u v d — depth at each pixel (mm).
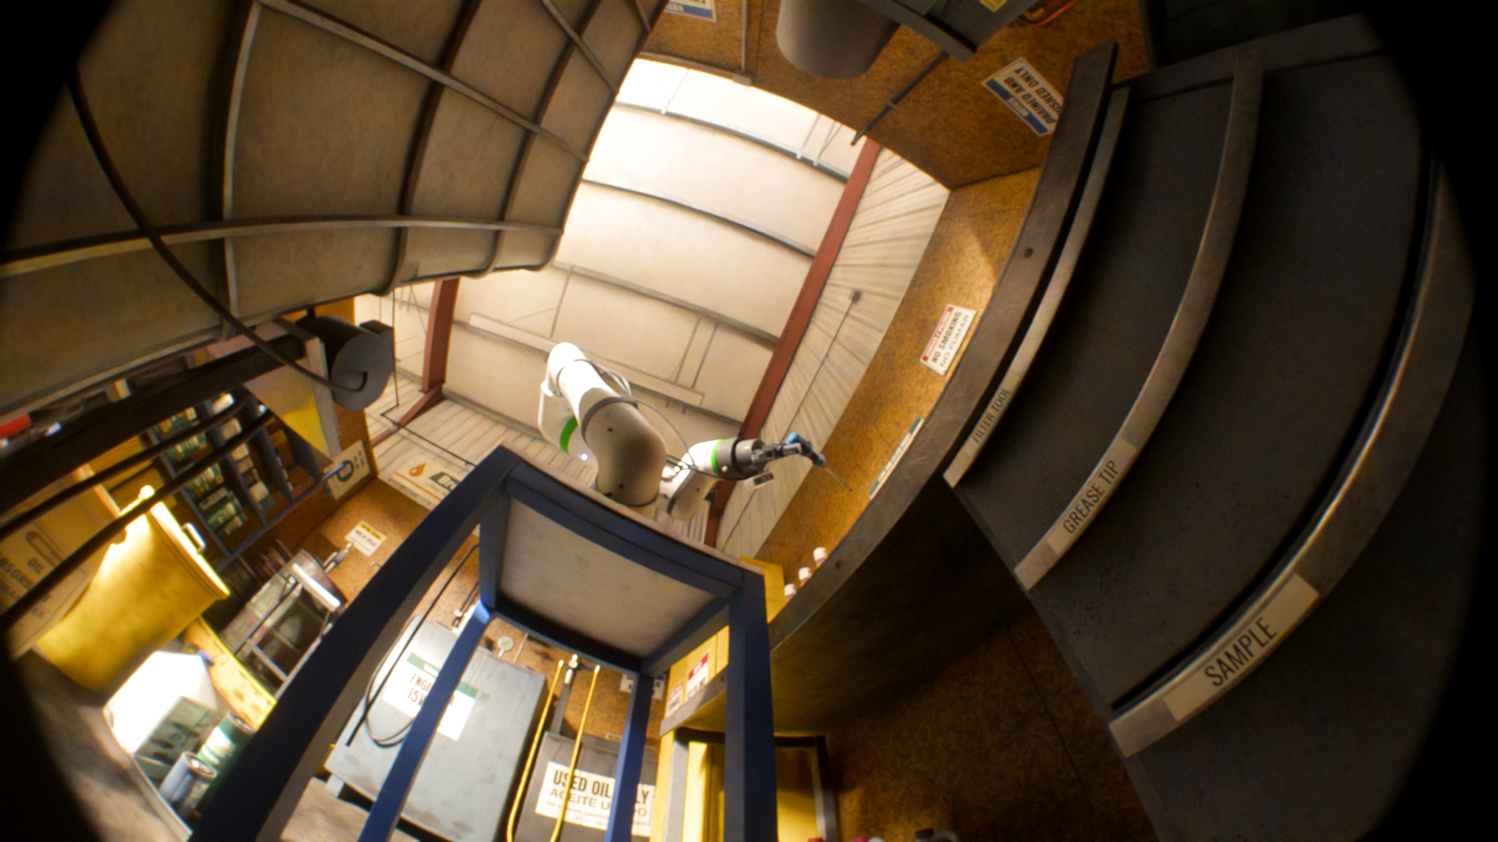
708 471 851
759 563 1894
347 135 108
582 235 3451
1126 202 120
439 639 1252
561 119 419
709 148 3133
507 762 916
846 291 2685
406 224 239
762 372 4204
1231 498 51
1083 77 108
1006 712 445
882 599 474
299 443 1168
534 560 472
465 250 395
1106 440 144
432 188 261
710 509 4337
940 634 559
